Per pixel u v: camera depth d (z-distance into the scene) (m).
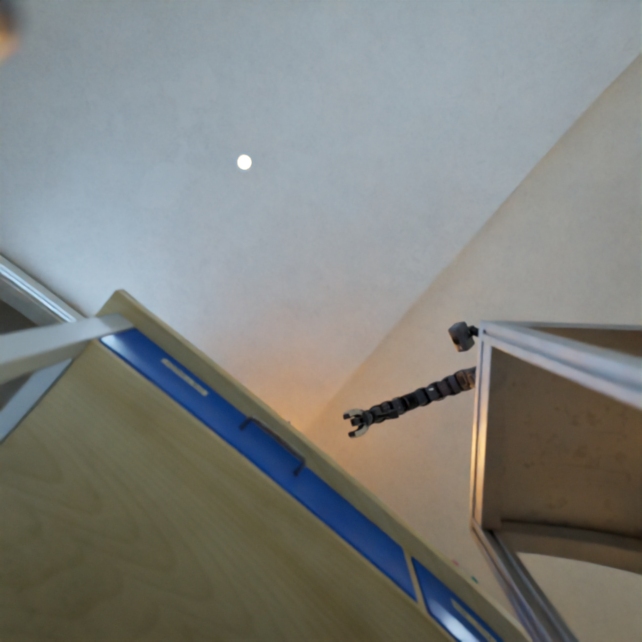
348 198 1.919
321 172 1.908
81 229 1.942
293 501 0.637
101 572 0.647
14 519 0.639
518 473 0.802
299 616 0.653
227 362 1.999
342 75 1.868
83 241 1.947
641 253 2.240
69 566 0.646
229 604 0.652
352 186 1.914
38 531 0.641
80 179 1.920
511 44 1.854
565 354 0.518
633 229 2.228
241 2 1.843
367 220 1.928
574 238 2.234
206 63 1.867
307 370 2.001
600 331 0.736
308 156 1.902
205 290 1.965
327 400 2.015
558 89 1.870
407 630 0.654
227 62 1.866
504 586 0.683
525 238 2.235
